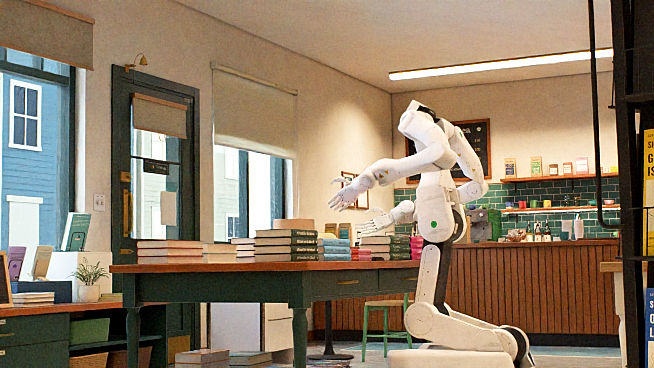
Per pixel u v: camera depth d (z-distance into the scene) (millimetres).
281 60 8879
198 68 7568
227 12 7669
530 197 10566
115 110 6548
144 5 6951
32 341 4786
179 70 7320
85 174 6249
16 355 4680
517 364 3891
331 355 7301
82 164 6257
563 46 9084
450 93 11092
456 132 4276
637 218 1700
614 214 10145
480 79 10657
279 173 8942
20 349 4707
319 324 9124
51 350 4907
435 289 4014
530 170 10598
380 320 8839
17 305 4807
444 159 3683
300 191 9088
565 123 10462
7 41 5618
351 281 3718
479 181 4288
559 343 8114
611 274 7949
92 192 6303
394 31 8388
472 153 4286
